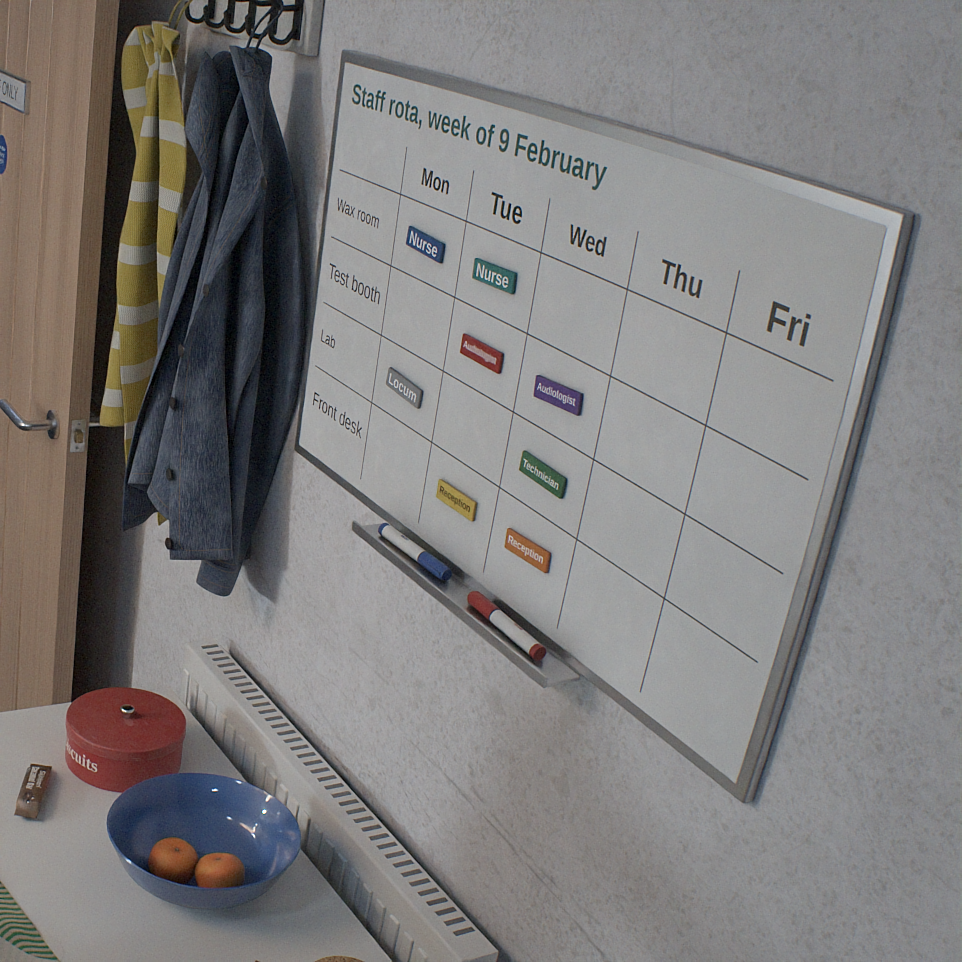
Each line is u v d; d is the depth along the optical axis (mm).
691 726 1318
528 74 1480
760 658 1229
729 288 1228
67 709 2139
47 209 2455
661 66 1295
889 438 1095
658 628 1353
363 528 1761
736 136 1218
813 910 1199
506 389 1548
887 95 1058
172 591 2491
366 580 1887
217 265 1907
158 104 2133
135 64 2186
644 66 1316
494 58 1531
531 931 1600
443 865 1765
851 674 1149
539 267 1475
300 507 2039
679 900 1366
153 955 1647
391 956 1736
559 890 1548
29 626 2752
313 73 1894
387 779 1877
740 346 1222
